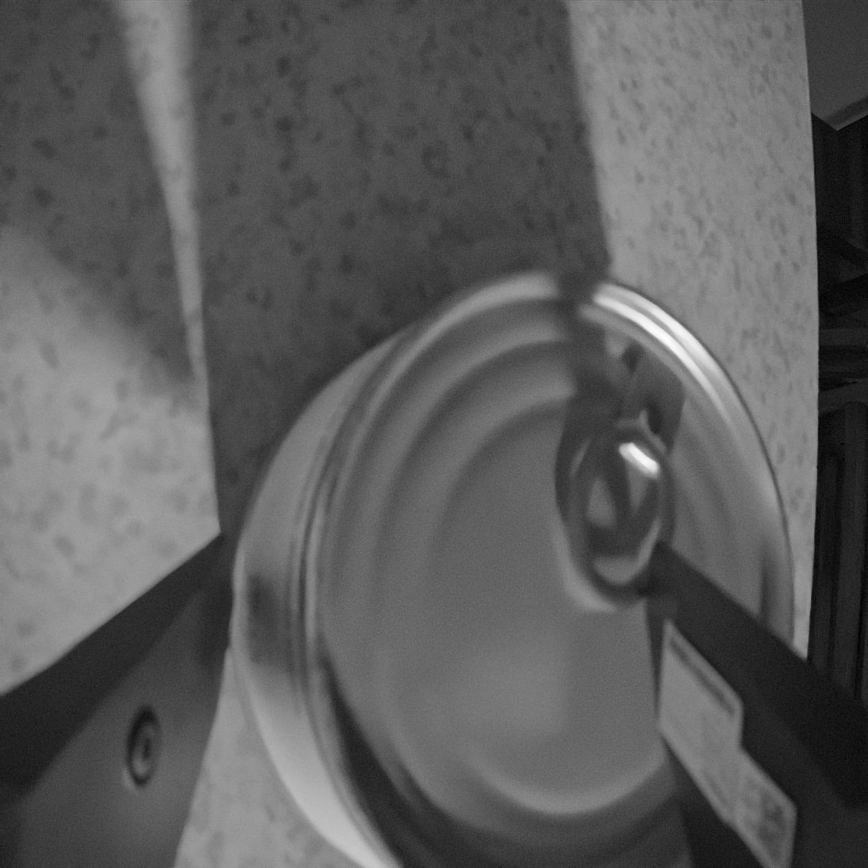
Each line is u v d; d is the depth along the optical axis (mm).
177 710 104
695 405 139
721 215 198
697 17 206
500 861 114
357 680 108
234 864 131
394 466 115
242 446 141
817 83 1264
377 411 115
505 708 117
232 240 144
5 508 123
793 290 207
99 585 128
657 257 187
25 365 127
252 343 144
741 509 141
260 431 143
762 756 85
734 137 205
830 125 1356
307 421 131
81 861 80
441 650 114
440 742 112
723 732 95
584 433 128
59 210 132
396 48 164
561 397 128
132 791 92
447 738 113
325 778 108
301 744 112
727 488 141
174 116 142
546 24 182
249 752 135
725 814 94
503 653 118
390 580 112
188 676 107
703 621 102
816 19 1131
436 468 117
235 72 148
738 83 209
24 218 129
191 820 129
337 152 155
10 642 121
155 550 132
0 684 119
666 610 114
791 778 79
